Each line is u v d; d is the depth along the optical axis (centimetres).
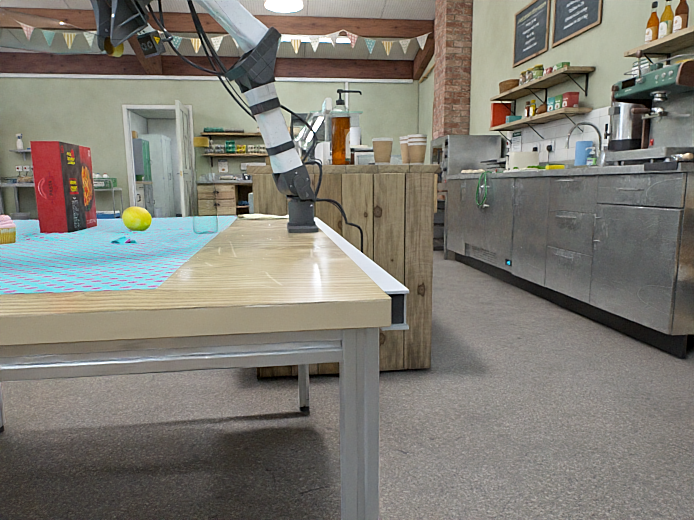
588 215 286.0
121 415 181.3
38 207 115.9
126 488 137.5
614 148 315.1
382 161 211.1
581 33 393.4
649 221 238.5
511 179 378.2
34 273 63.8
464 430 167.8
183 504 130.3
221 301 47.7
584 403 187.2
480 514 125.2
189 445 159.9
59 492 136.0
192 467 147.4
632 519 122.8
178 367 47.4
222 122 823.6
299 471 144.8
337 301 47.6
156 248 88.0
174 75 799.8
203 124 820.4
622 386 202.4
